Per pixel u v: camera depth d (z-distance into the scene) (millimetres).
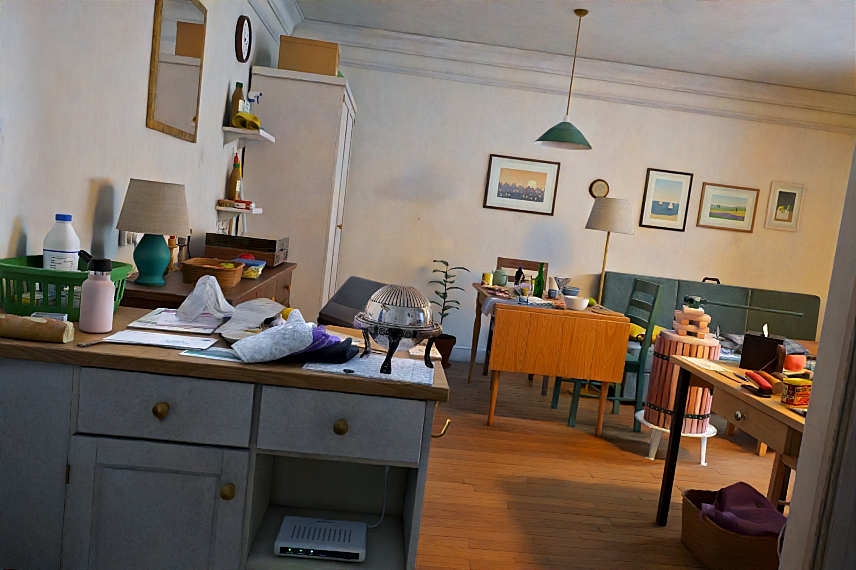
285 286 3480
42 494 1450
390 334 1464
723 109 5677
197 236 3453
